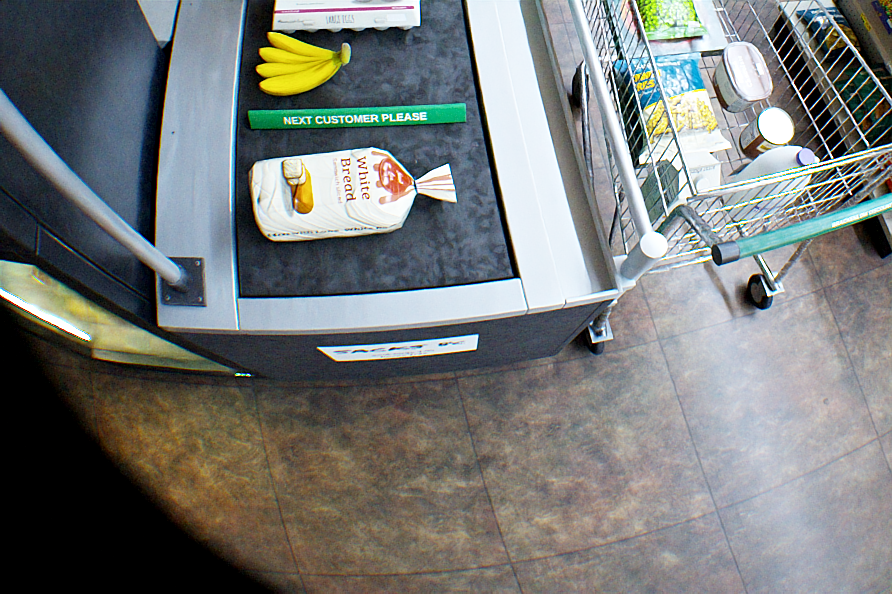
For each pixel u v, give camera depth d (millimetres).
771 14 2686
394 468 1221
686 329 1709
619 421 1471
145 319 648
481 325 908
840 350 1734
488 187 1006
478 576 1045
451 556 1073
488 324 911
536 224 971
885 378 1678
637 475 1362
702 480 1376
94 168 613
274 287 785
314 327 756
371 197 830
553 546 1161
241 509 965
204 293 719
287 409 1238
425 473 1236
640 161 1375
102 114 670
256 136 941
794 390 1618
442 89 1108
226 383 1218
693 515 1292
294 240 828
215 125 915
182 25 1017
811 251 1972
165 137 865
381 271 860
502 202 988
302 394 1285
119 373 1079
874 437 1522
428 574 1012
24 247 385
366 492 1144
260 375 1209
